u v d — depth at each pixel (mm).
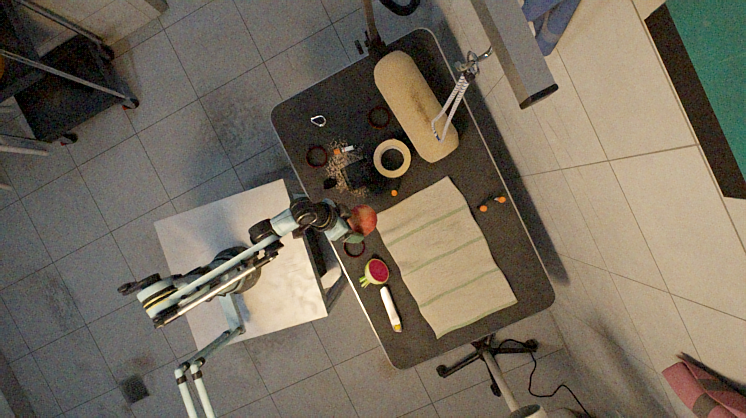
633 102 534
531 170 1042
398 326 1088
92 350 1887
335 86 1066
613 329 1008
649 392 973
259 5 1677
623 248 755
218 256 1101
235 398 1841
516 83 265
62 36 1576
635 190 626
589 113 650
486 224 1061
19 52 1291
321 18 1658
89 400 1911
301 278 1132
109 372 1888
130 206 1807
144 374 1873
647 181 586
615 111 581
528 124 917
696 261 563
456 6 1008
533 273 1061
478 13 272
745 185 372
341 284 1434
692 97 387
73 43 1597
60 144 1811
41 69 1269
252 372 1823
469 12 943
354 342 1767
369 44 1015
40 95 1657
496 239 1062
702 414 611
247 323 1159
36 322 1901
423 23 1402
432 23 1292
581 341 1359
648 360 888
